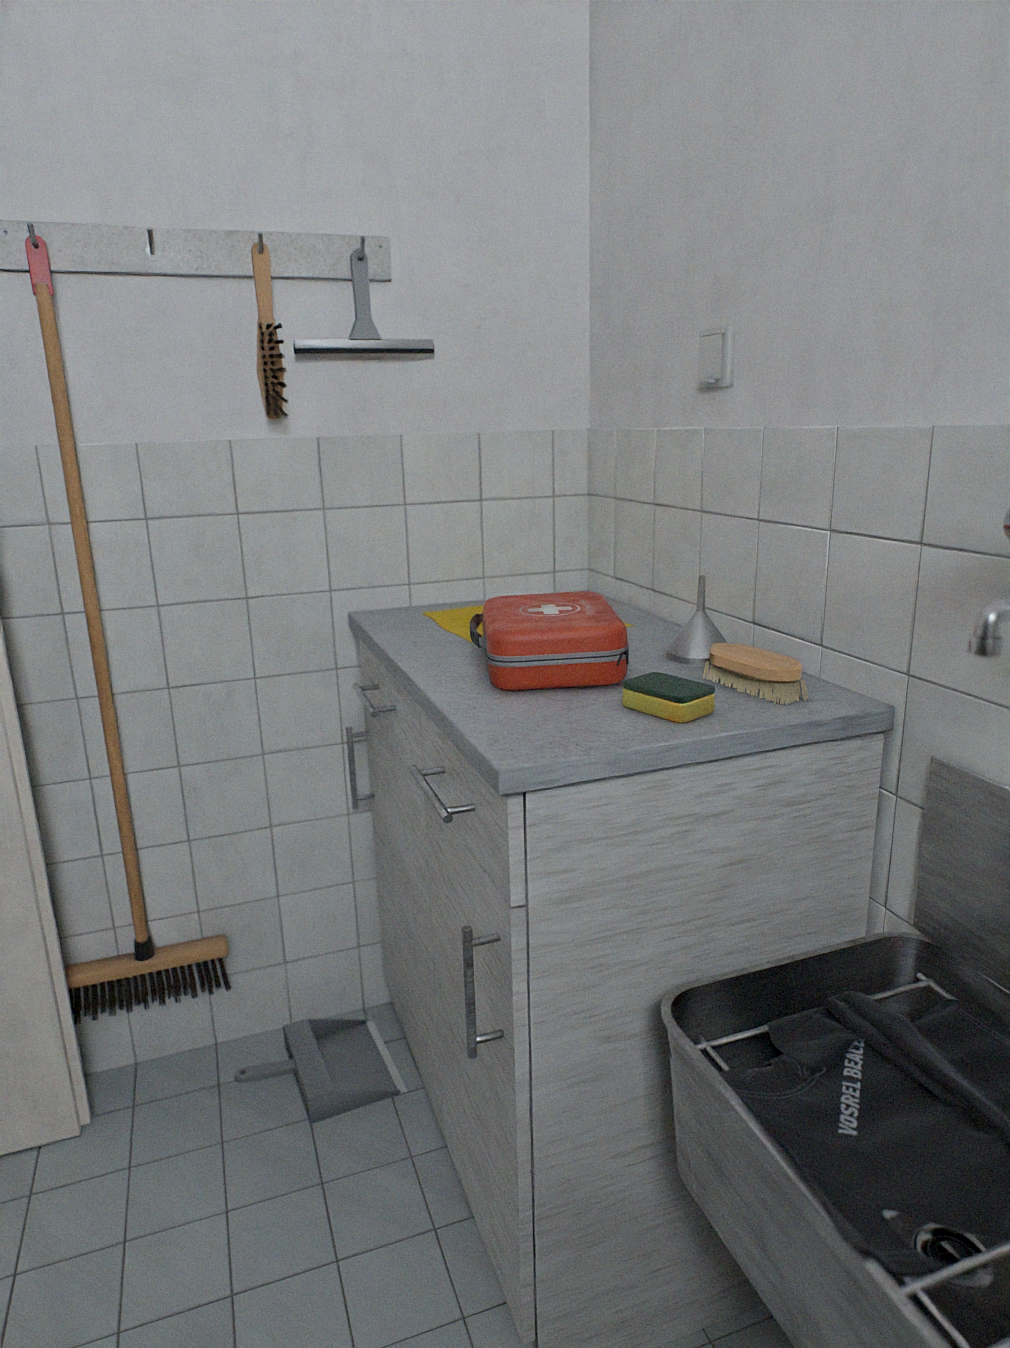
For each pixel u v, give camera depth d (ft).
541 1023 3.288
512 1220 3.589
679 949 3.427
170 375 4.915
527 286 5.462
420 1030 5.039
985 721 3.081
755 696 3.601
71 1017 5.090
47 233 4.521
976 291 2.944
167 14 4.511
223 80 4.662
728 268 4.209
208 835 5.600
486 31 5.034
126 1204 4.756
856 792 3.540
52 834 5.276
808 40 3.541
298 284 5.023
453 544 5.680
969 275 2.963
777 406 3.983
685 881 3.355
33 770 5.153
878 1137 2.579
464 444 5.546
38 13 4.334
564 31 5.175
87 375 4.779
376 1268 4.349
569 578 6.015
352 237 5.010
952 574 3.143
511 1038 3.299
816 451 3.740
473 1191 4.212
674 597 5.005
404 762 4.596
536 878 3.124
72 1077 5.174
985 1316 2.622
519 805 3.034
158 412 4.940
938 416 3.149
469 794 3.465
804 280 3.723
